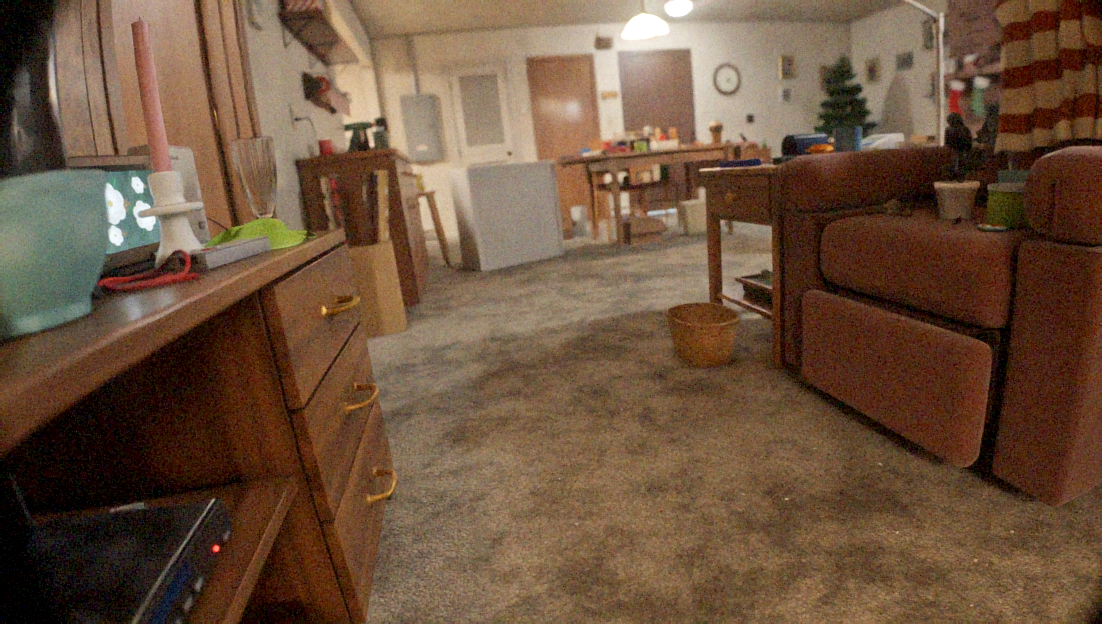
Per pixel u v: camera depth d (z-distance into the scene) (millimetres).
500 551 953
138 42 566
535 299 2881
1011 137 1307
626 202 7018
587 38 6447
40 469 559
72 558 401
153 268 688
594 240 5017
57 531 441
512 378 1780
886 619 702
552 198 4226
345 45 2991
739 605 773
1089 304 665
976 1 4817
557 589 849
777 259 1536
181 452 599
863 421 1260
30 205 290
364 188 2398
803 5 6236
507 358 1985
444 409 1590
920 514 906
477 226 3868
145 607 350
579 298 2801
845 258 1155
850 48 7259
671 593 814
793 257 1378
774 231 1529
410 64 6013
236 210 1913
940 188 1059
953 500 926
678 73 6798
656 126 6886
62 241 316
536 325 2380
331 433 726
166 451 595
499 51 6251
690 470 1147
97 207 348
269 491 599
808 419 1304
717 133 4432
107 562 401
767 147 6868
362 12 4979
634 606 796
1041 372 754
